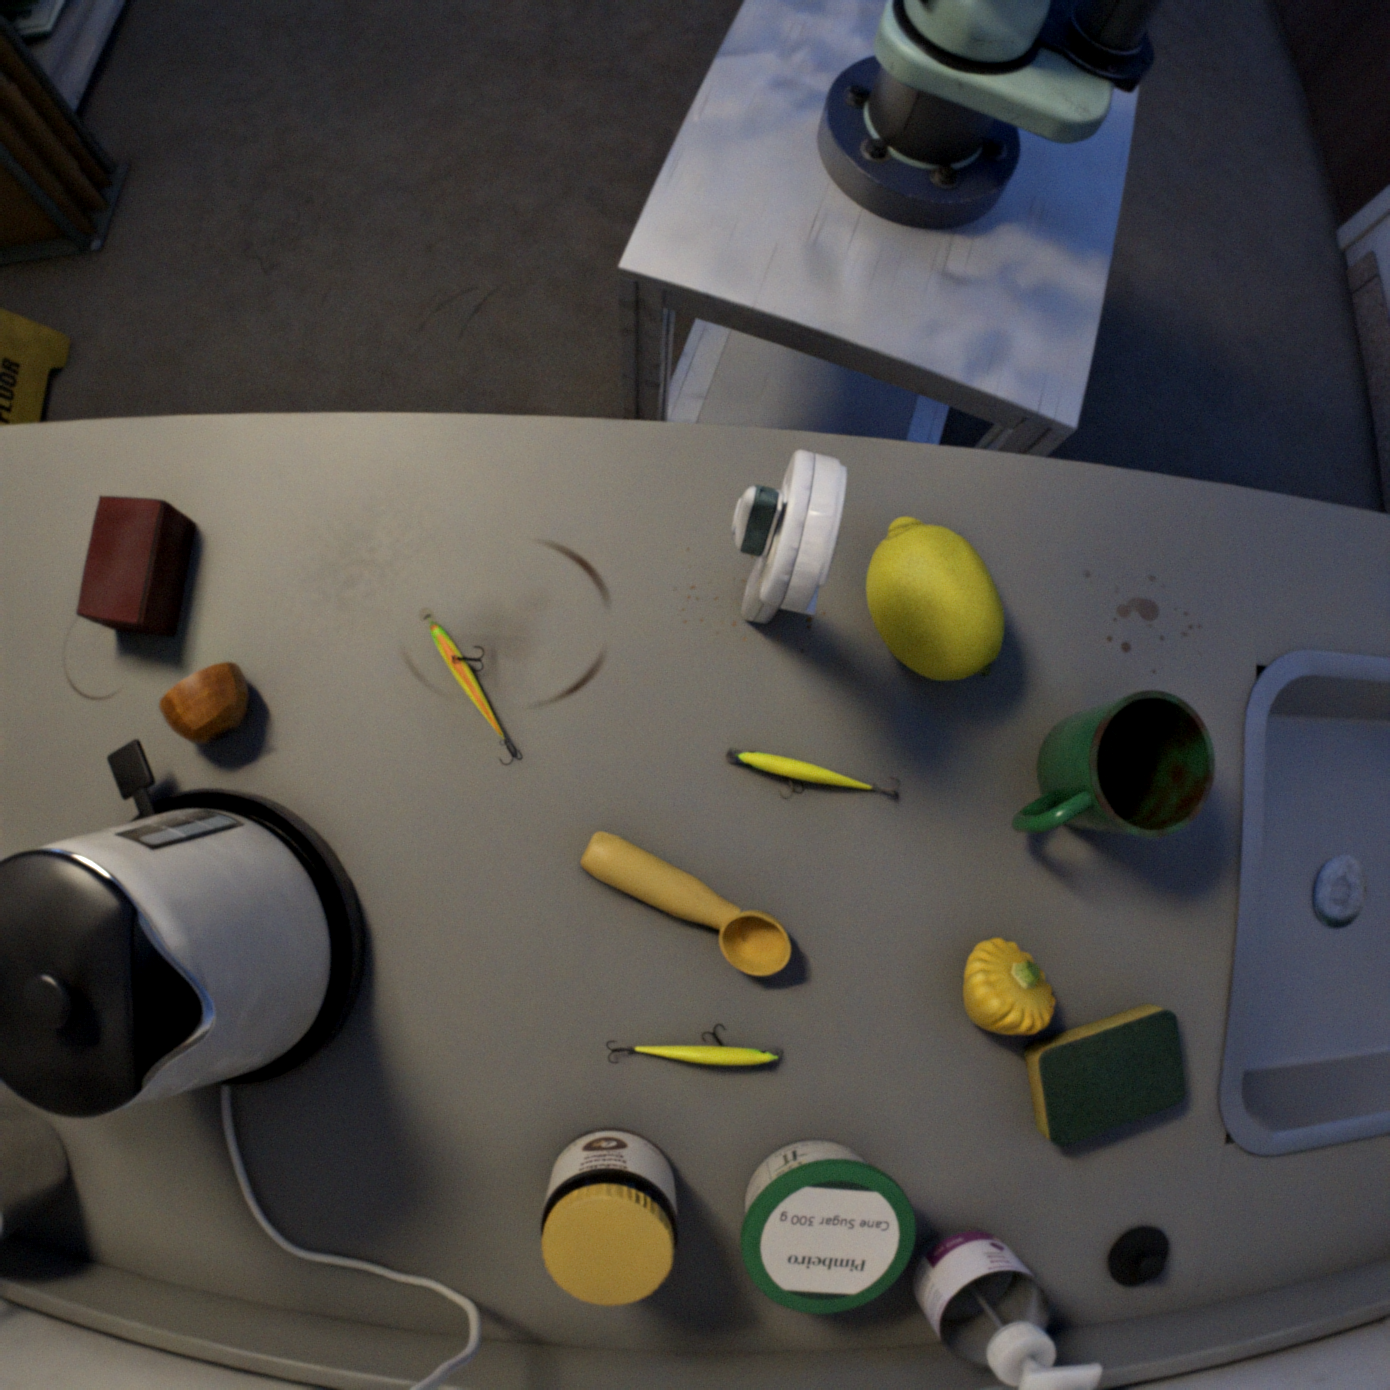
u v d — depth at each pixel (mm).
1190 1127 603
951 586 552
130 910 372
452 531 615
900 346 788
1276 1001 749
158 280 1539
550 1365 534
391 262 1565
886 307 791
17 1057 355
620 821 603
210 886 445
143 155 1565
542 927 594
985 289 799
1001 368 791
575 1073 585
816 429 1313
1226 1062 605
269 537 608
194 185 1563
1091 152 825
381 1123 574
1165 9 1745
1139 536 643
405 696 603
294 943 502
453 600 611
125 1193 554
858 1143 591
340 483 614
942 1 572
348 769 596
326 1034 557
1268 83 1742
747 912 574
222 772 591
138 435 609
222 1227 557
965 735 621
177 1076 394
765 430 634
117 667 593
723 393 1310
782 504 422
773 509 423
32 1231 543
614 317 1576
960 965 606
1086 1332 572
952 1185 591
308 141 1583
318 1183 566
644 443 628
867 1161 590
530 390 1554
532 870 597
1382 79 1451
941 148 730
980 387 788
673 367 1572
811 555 426
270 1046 494
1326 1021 750
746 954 591
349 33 1615
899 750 618
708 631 618
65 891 366
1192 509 648
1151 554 642
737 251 788
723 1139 586
